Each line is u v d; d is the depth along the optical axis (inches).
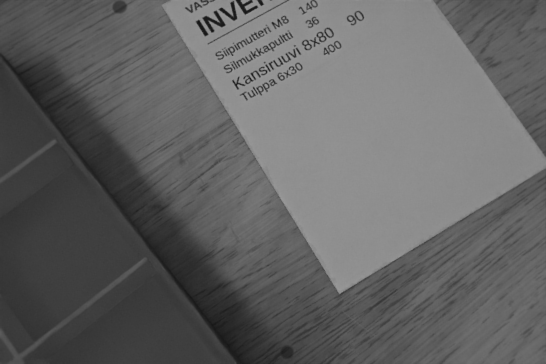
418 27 17.61
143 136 16.99
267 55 17.45
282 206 16.57
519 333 15.86
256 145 16.91
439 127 16.99
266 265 16.25
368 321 15.94
